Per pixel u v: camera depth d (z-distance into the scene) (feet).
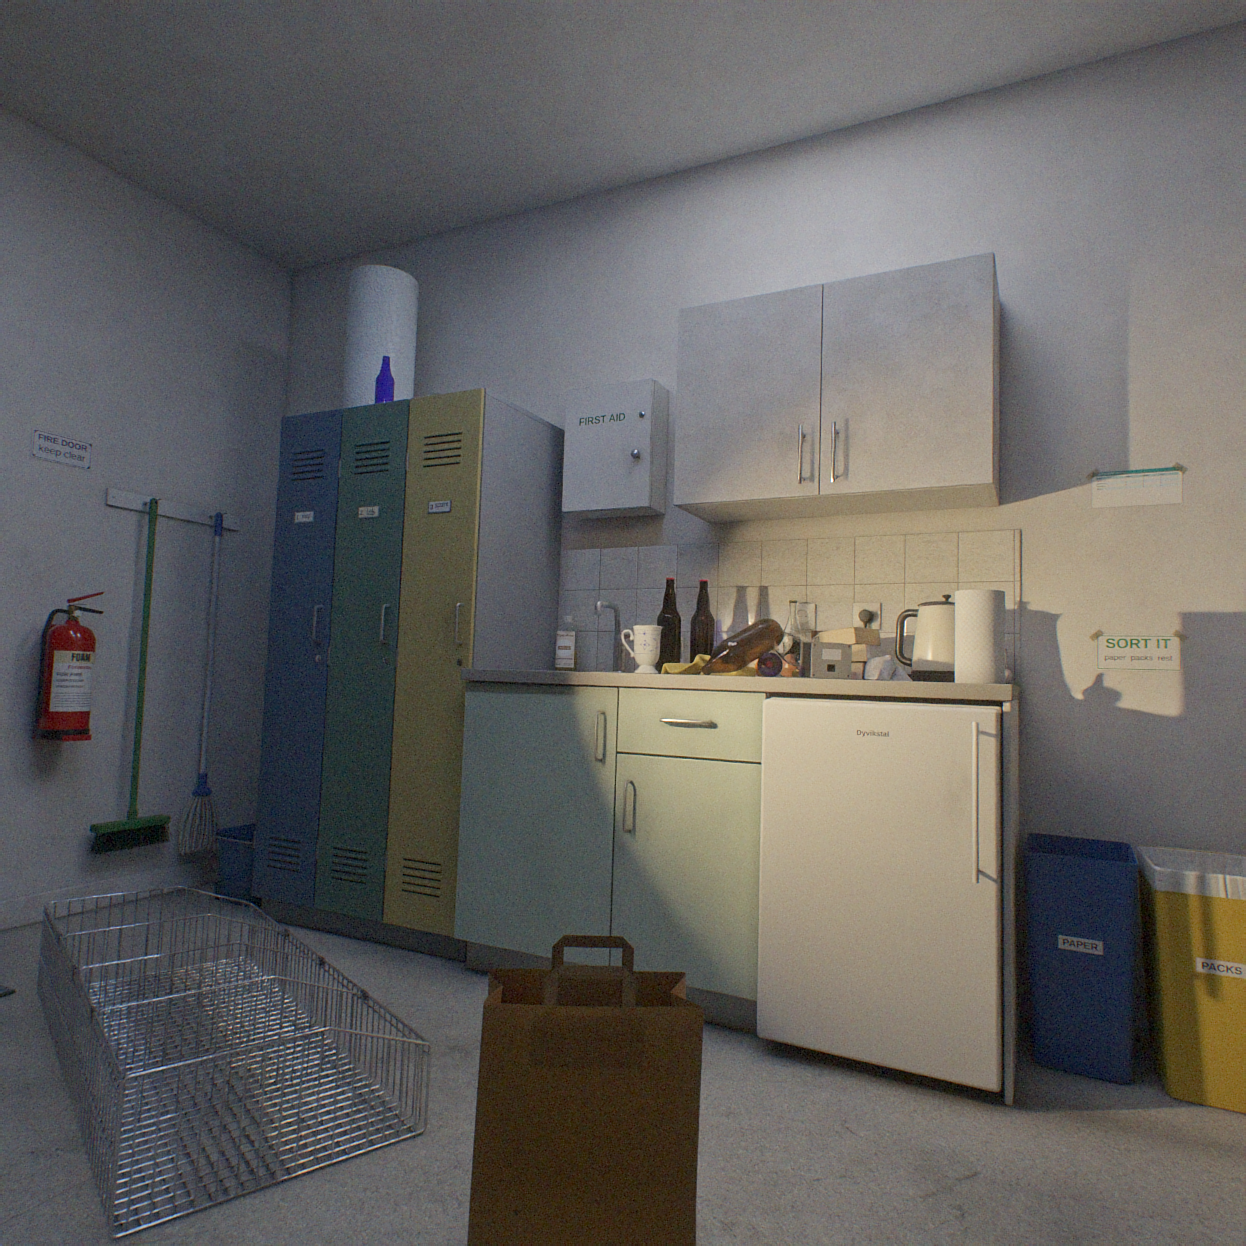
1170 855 7.085
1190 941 6.145
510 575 9.243
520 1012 4.006
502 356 10.837
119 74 8.636
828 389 7.854
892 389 7.593
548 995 4.019
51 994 6.698
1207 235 7.498
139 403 10.535
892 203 8.758
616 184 10.214
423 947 8.765
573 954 7.585
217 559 11.213
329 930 9.348
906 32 7.731
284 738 9.669
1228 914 6.060
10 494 9.232
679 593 9.447
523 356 10.690
